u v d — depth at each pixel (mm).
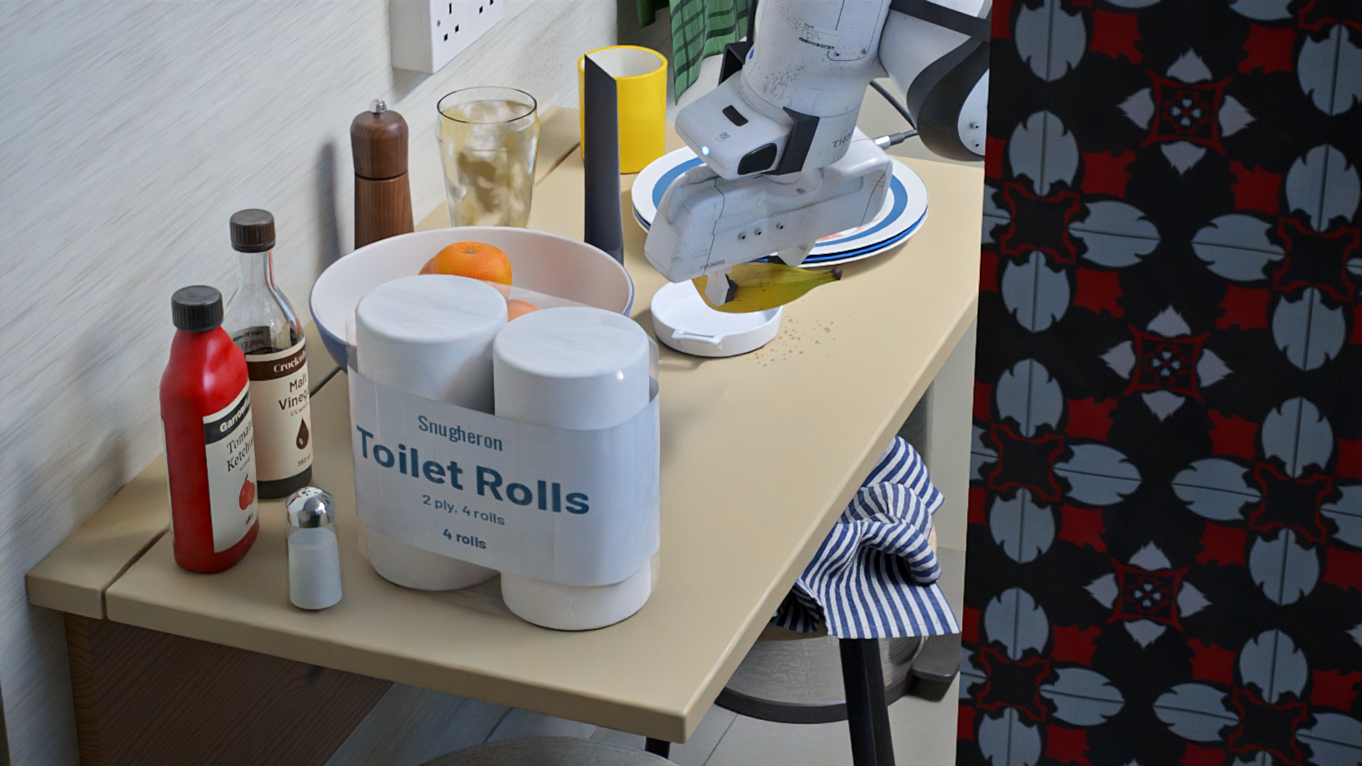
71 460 2164
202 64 2248
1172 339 1282
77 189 2110
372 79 2526
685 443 2297
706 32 3092
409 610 2083
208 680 2380
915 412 3186
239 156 2327
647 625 2066
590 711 1996
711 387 2380
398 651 2037
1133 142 1246
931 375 2435
